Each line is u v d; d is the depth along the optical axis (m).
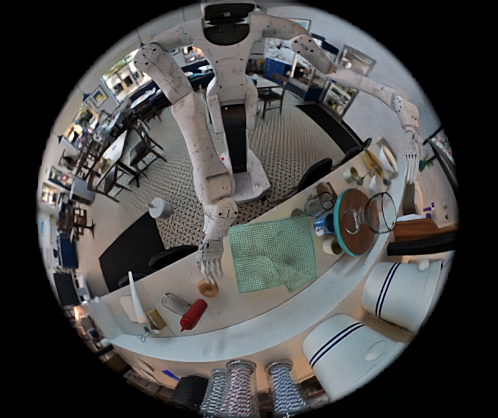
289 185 1.521
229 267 0.444
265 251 0.457
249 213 1.432
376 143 0.673
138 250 1.279
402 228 0.197
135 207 1.440
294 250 0.457
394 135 0.828
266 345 0.195
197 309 0.323
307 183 0.735
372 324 0.123
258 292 0.418
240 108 0.421
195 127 0.272
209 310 0.393
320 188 0.449
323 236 0.471
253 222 0.488
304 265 0.441
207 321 0.376
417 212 0.176
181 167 1.587
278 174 1.556
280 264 0.425
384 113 0.761
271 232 0.474
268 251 0.457
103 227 1.330
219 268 0.396
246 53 0.153
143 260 1.249
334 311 0.205
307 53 0.128
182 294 0.407
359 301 0.203
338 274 0.352
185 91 0.235
